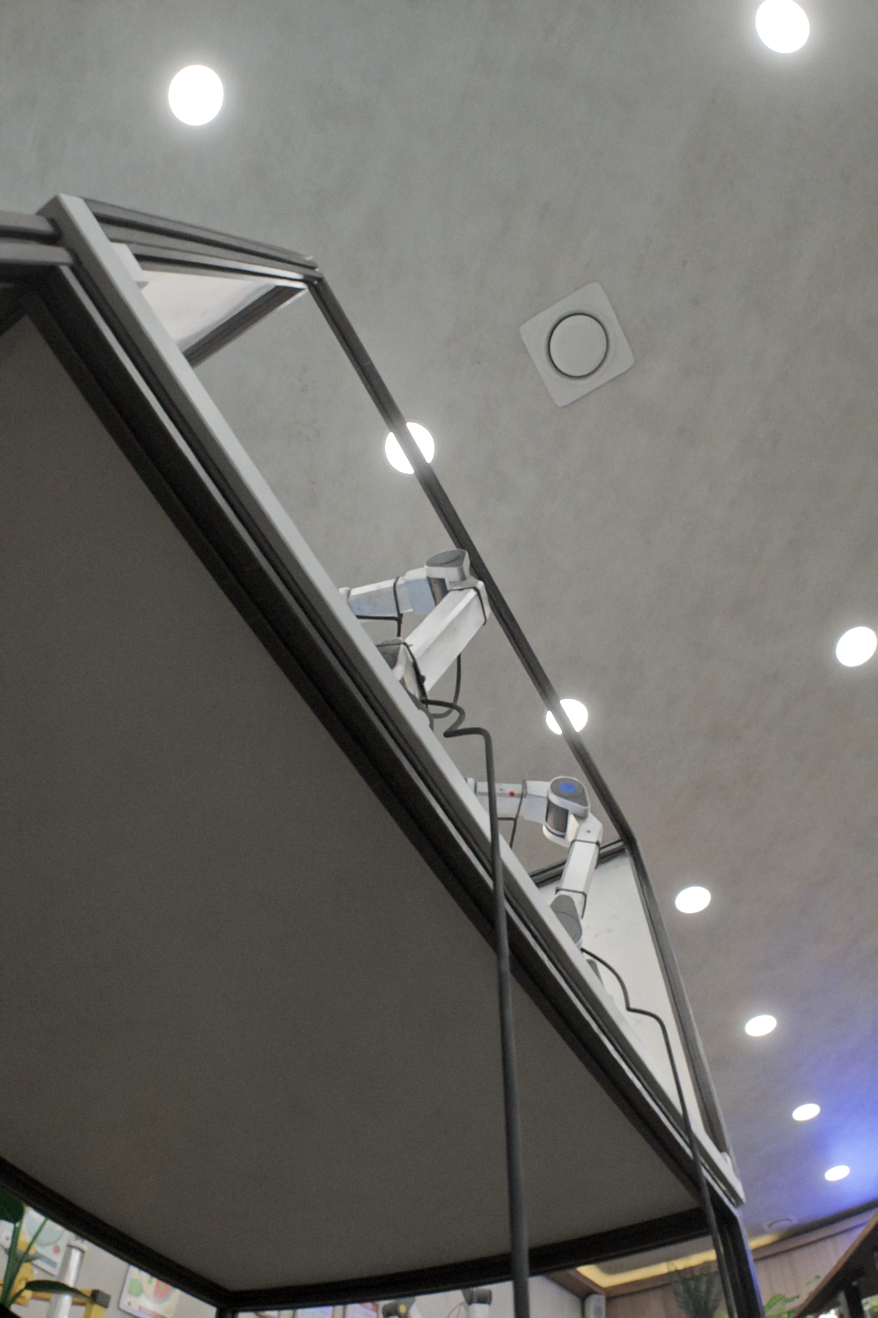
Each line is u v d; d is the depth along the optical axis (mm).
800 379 2186
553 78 1814
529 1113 756
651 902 1394
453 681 2727
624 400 2234
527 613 2588
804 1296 4694
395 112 1863
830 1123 4310
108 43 1751
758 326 2116
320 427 2287
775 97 1809
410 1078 724
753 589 2530
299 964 638
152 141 1890
